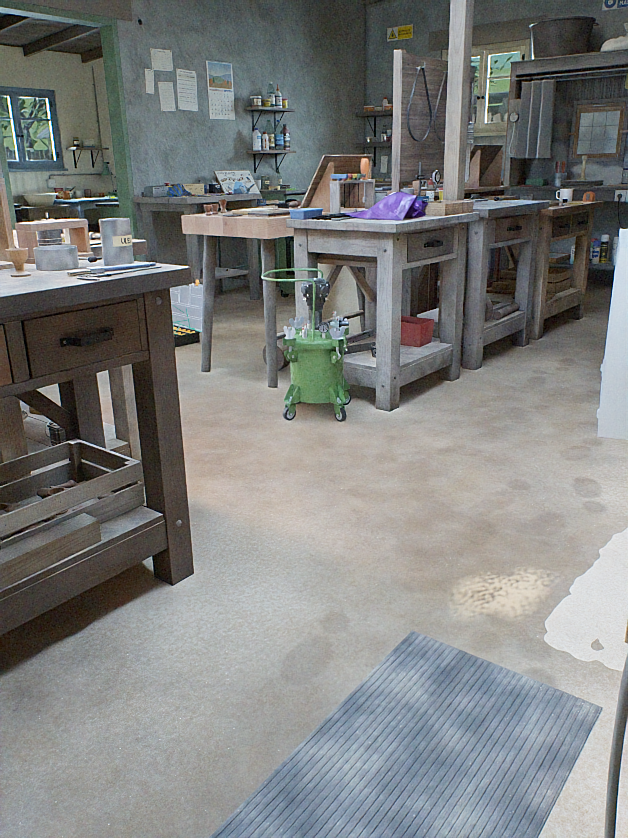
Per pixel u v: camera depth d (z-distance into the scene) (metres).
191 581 1.976
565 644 1.690
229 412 3.323
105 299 1.567
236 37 6.146
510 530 2.215
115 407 2.426
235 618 1.811
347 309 4.431
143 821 1.257
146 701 1.537
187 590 1.935
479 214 3.614
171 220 5.975
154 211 5.824
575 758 1.367
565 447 2.843
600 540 2.147
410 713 1.485
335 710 1.494
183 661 1.658
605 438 2.927
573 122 6.248
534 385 3.631
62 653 1.695
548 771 1.339
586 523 2.249
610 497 2.418
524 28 6.494
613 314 2.779
